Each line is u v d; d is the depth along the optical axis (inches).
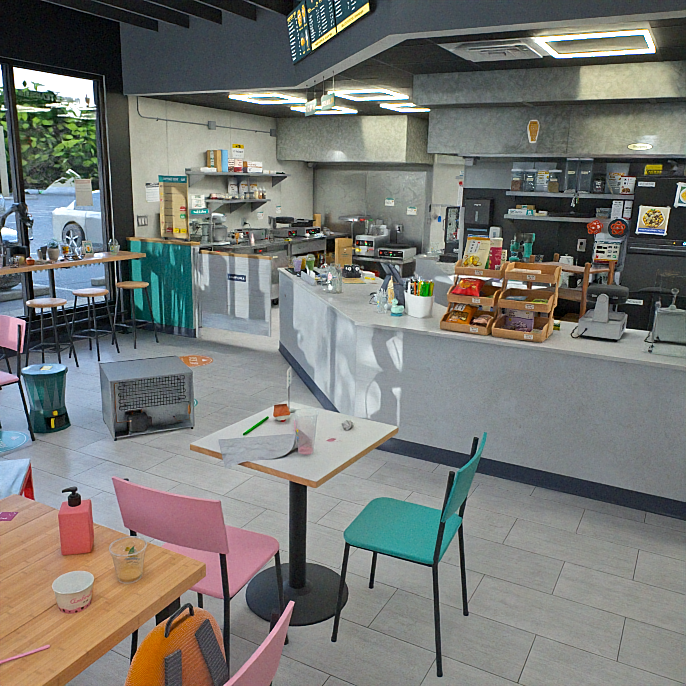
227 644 84.97
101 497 145.98
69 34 257.26
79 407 201.20
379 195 409.27
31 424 181.11
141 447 173.06
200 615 57.79
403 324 168.32
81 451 169.68
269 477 157.72
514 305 157.17
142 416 179.07
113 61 277.38
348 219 394.88
